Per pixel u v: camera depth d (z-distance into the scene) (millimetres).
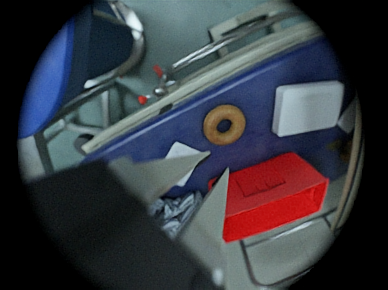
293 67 318
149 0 795
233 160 449
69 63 227
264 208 469
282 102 329
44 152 462
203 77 401
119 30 521
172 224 407
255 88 340
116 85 1049
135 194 57
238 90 341
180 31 904
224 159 444
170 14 848
